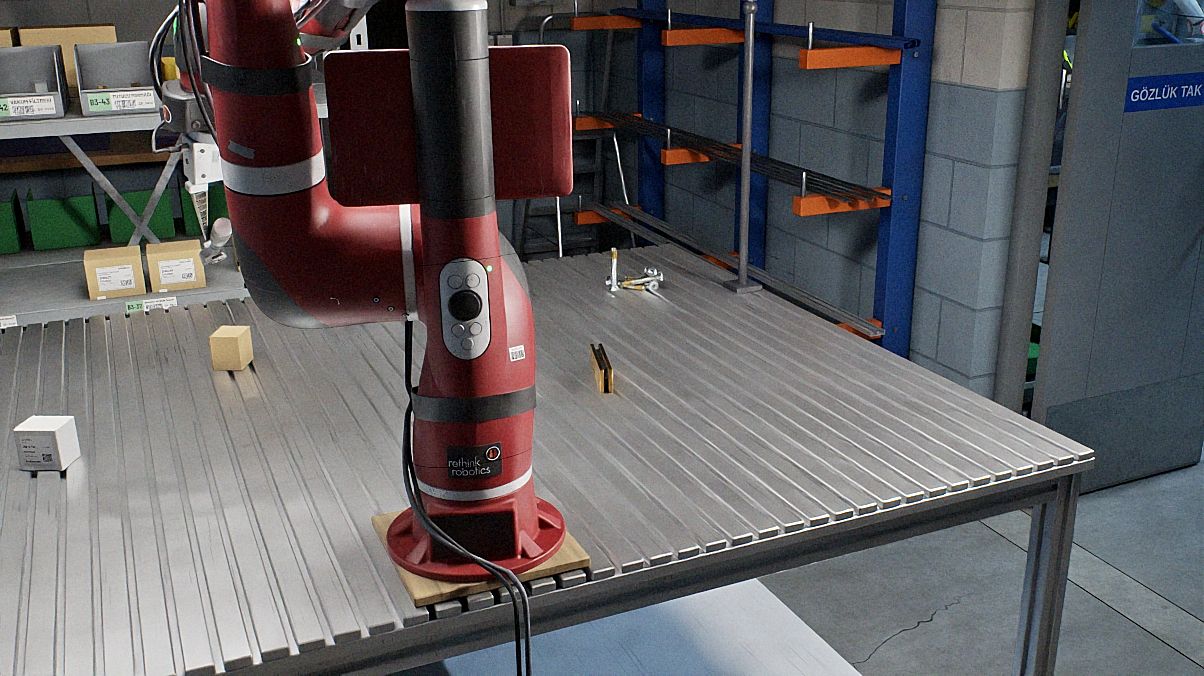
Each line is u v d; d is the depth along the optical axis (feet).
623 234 17.115
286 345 6.792
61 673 3.725
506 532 4.125
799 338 6.682
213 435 5.445
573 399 5.855
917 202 10.756
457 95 3.716
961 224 10.302
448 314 3.939
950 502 4.871
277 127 3.777
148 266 7.882
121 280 7.834
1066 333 10.315
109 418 5.661
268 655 3.766
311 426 5.532
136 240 8.896
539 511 4.385
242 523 4.603
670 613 7.856
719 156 12.344
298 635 3.845
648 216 15.306
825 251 12.463
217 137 3.874
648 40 15.338
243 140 3.783
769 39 12.836
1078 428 10.760
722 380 6.042
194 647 3.786
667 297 7.481
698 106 14.805
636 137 16.797
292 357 6.590
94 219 9.202
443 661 7.362
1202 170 10.420
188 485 4.938
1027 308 10.306
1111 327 10.539
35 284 8.192
